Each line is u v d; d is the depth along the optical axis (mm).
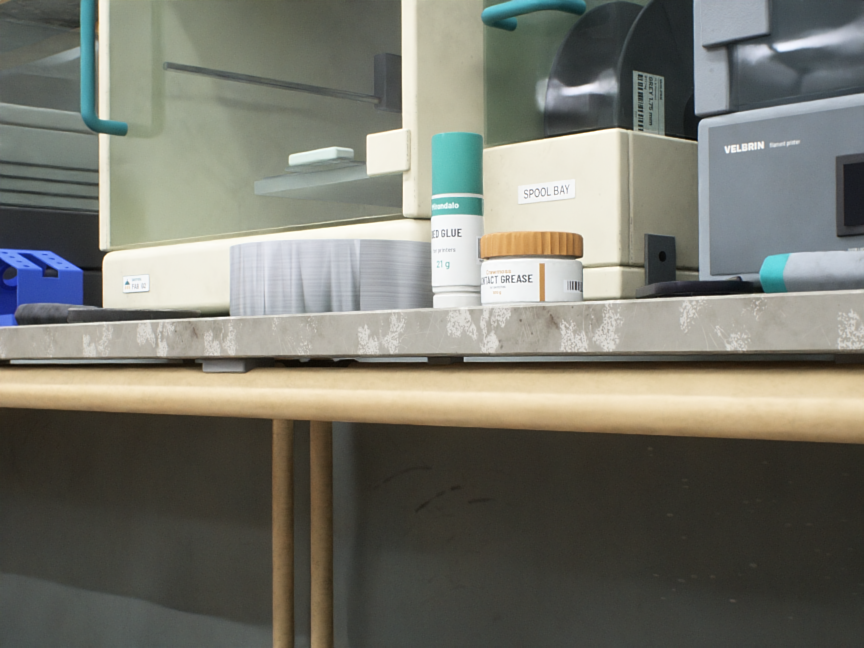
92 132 1706
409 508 1786
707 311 549
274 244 822
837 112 704
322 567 1802
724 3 748
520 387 628
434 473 1754
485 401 643
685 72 1000
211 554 2093
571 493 1595
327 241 813
